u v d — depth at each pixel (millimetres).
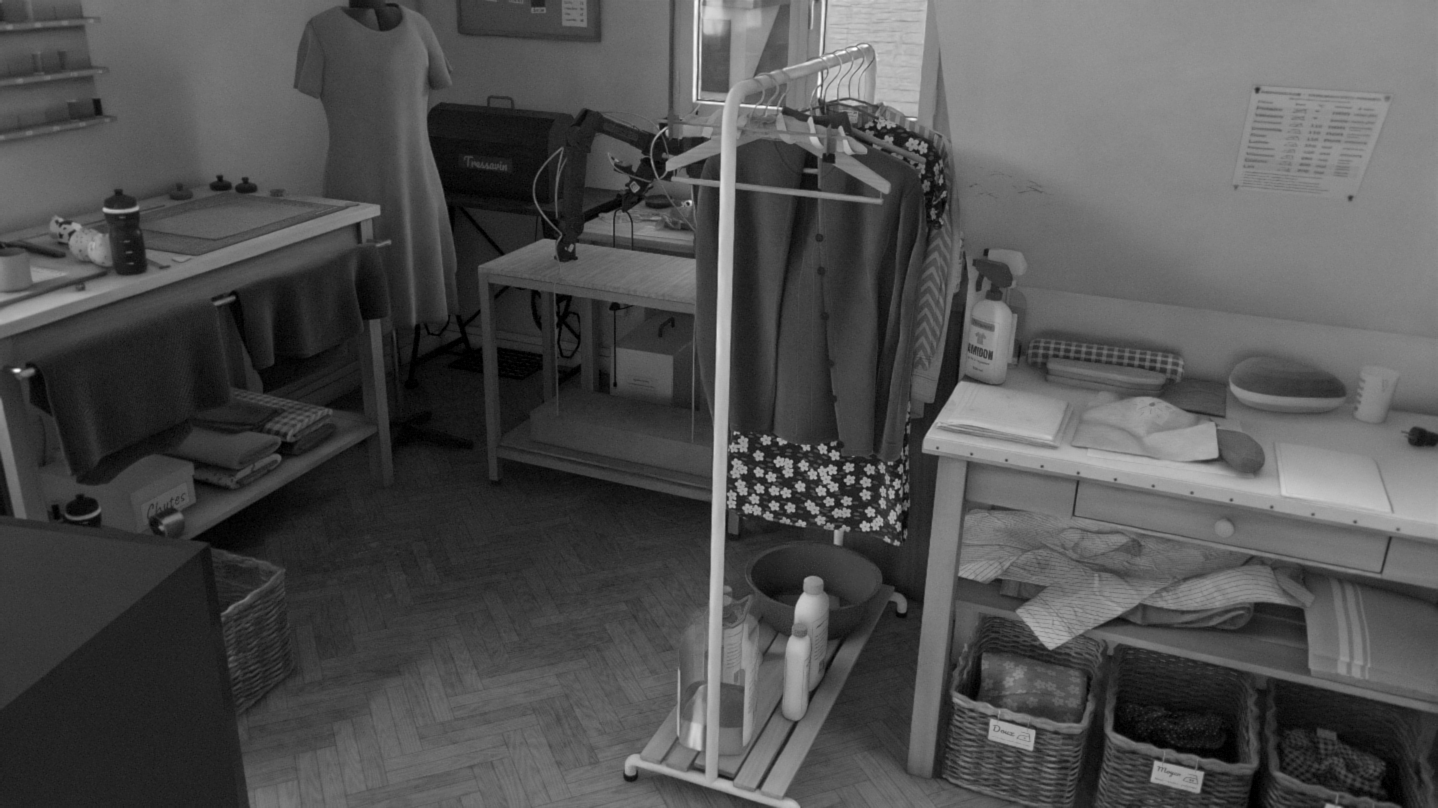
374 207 3508
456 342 4856
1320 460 2194
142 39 3440
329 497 3745
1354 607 2323
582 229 3636
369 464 3795
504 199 4268
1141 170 2291
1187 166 2241
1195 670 2670
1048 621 2385
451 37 4578
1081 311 2771
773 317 2547
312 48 3498
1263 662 2272
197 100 3663
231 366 3882
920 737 2543
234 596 2912
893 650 3026
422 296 3878
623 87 4376
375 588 3248
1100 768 2465
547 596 3229
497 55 4529
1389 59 1869
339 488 3805
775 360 2591
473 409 4436
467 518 3635
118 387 2663
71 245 2858
